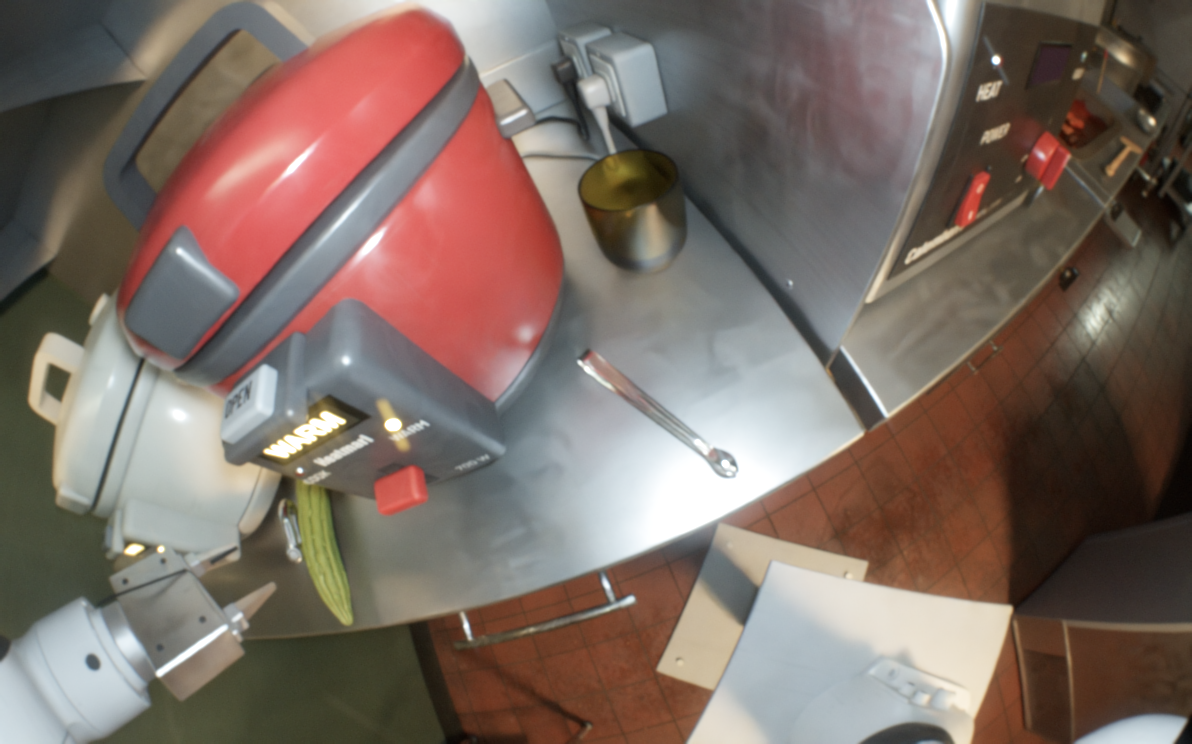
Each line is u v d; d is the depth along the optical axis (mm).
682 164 340
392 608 252
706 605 846
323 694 533
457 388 208
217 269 96
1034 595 454
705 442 226
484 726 812
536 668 882
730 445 243
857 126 120
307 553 256
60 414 126
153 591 125
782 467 226
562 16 381
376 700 649
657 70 261
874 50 87
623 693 792
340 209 124
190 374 126
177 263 81
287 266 120
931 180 136
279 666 486
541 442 285
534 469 276
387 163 129
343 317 137
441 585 252
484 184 183
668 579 919
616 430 272
